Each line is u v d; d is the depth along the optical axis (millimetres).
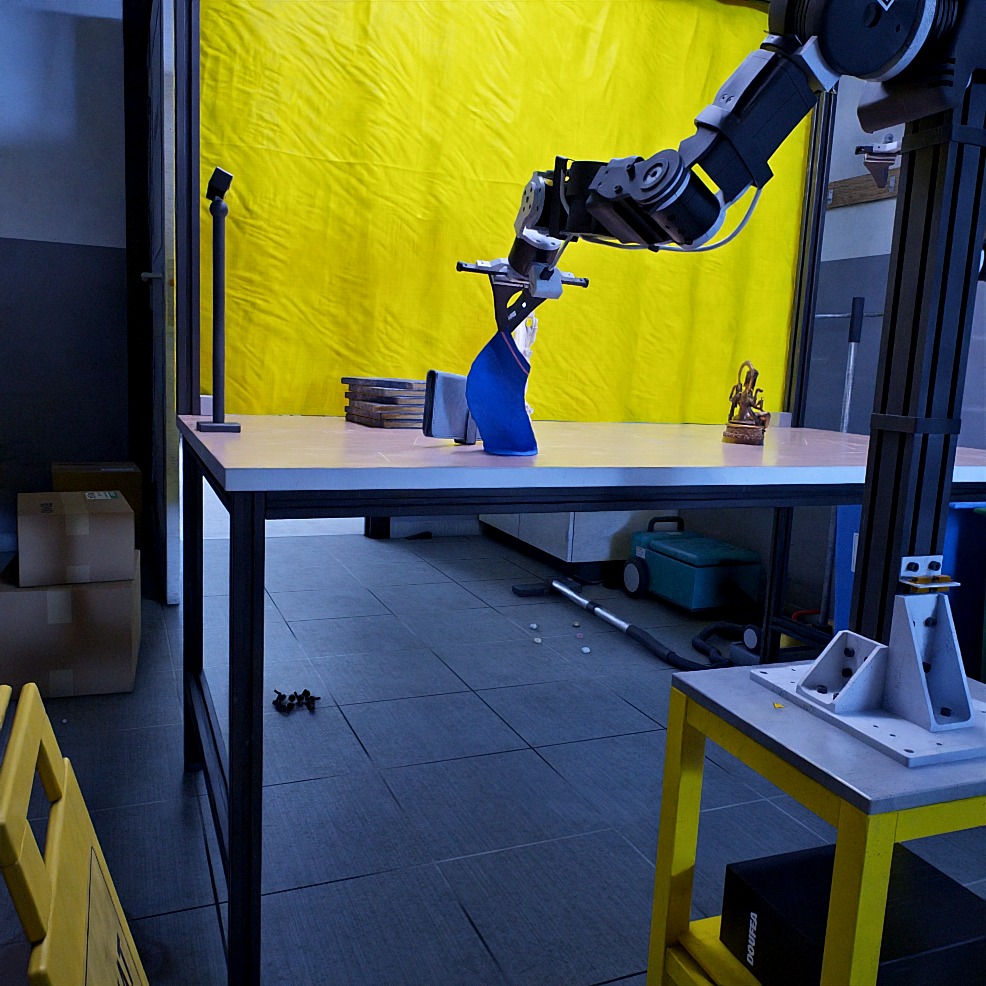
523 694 2223
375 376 1799
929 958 906
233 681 984
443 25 1752
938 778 802
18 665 2019
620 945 1275
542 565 3658
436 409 1248
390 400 1558
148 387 3543
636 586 3173
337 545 3846
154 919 1281
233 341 1685
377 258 1766
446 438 1276
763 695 989
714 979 1001
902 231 913
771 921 970
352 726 1980
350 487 992
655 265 2050
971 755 850
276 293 1704
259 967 1051
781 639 2473
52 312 3380
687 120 2010
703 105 2020
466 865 1458
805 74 823
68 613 2037
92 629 2059
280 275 1705
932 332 885
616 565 3467
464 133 1805
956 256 881
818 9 778
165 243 2649
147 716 1980
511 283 1120
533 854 1500
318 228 1737
